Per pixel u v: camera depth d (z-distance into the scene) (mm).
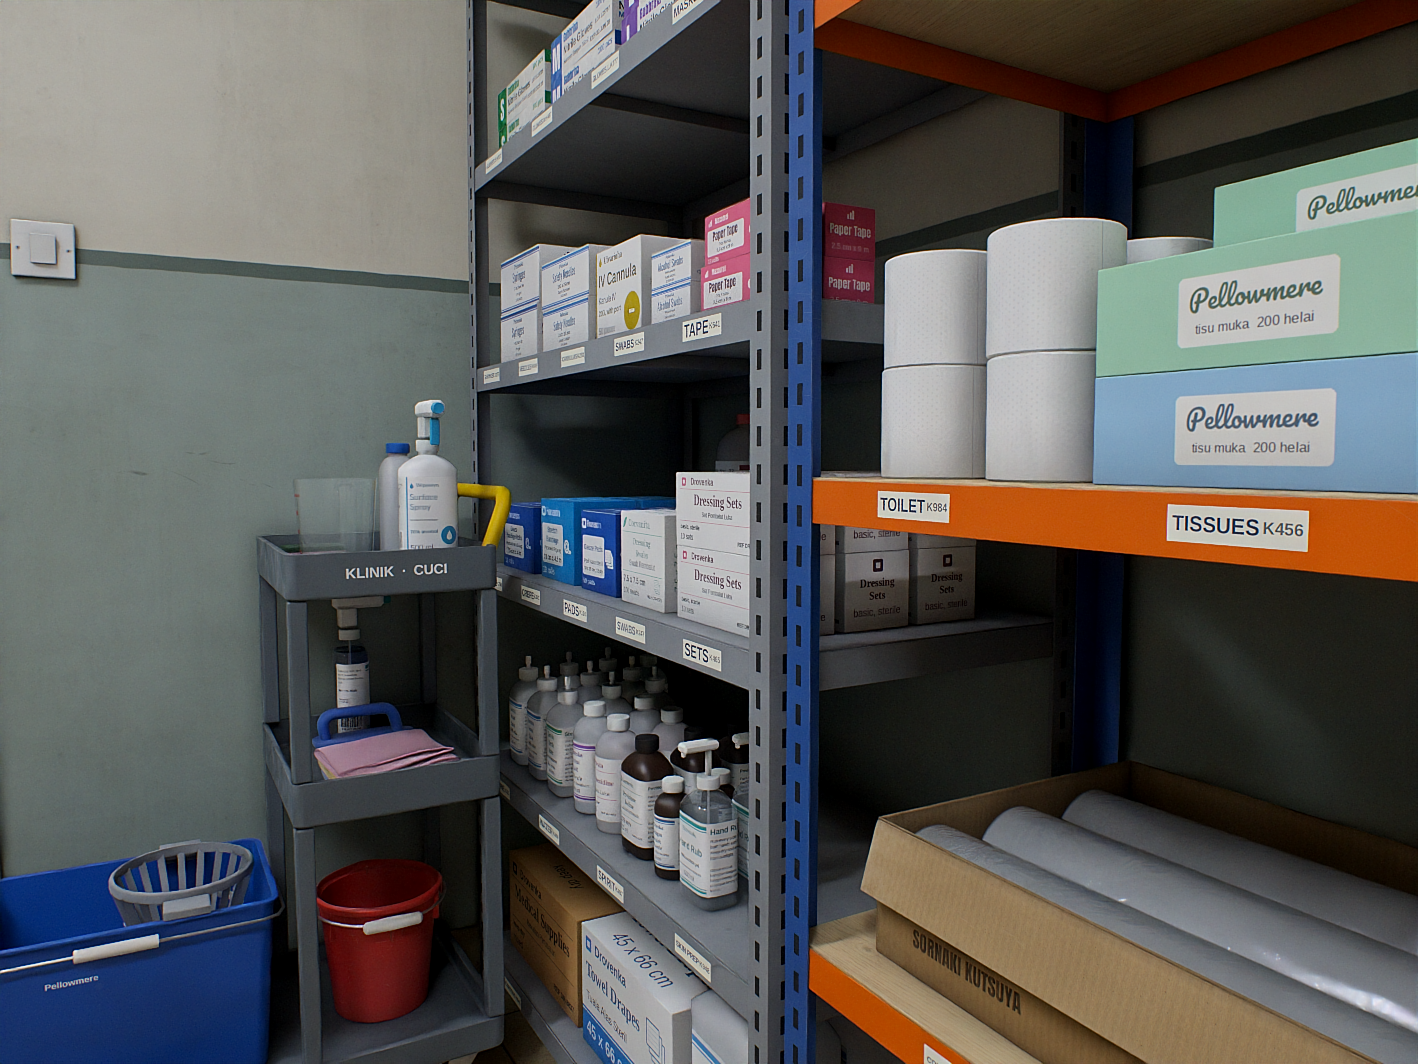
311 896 1383
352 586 1387
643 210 1983
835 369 1605
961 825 979
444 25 1821
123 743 1625
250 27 1660
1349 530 511
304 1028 1388
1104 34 978
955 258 843
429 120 1818
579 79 1455
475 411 1808
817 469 966
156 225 1608
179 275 1629
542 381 1898
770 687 991
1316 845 918
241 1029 1413
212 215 1648
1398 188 636
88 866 1522
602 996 1488
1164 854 928
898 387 872
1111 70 1070
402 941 1558
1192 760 1096
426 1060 1476
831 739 1676
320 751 1531
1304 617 984
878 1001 859
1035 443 746
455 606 1892
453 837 1914
